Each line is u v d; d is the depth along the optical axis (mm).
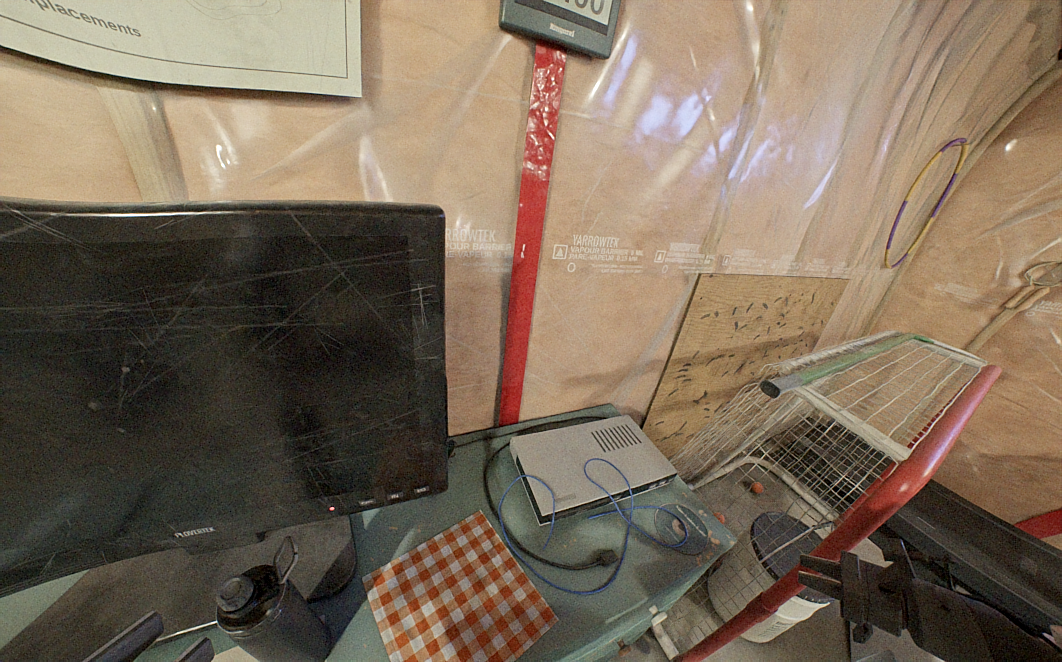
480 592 476
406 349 382
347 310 331
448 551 530
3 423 241
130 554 354
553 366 819
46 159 306
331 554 476
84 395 255
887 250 1392
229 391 317
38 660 318
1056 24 1059
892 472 446
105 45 272
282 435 368
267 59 330
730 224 850
